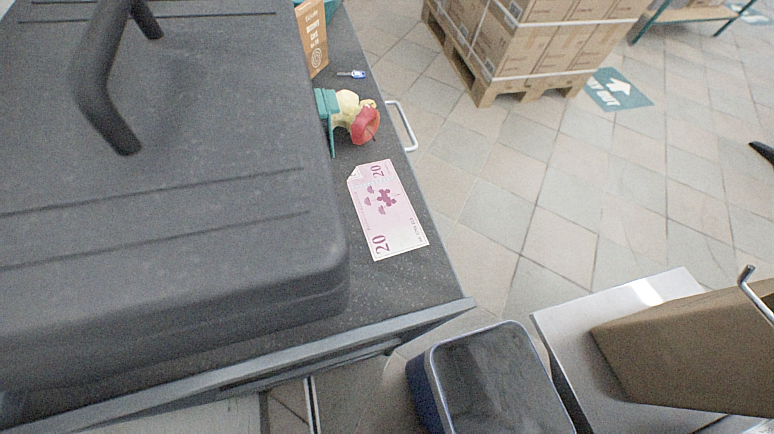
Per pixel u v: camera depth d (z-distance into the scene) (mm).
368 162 387
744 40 2711
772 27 2937
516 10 1383
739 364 396
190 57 237
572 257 1311
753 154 1823
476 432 747
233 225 160
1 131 180
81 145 180
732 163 1758
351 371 995
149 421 406
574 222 1416
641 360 528
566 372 582
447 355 1043
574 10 1389
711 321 417
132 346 176
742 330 386
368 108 355
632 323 532
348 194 357
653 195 1559
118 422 302
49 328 128
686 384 464
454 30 1939
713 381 428
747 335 383
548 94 1965
